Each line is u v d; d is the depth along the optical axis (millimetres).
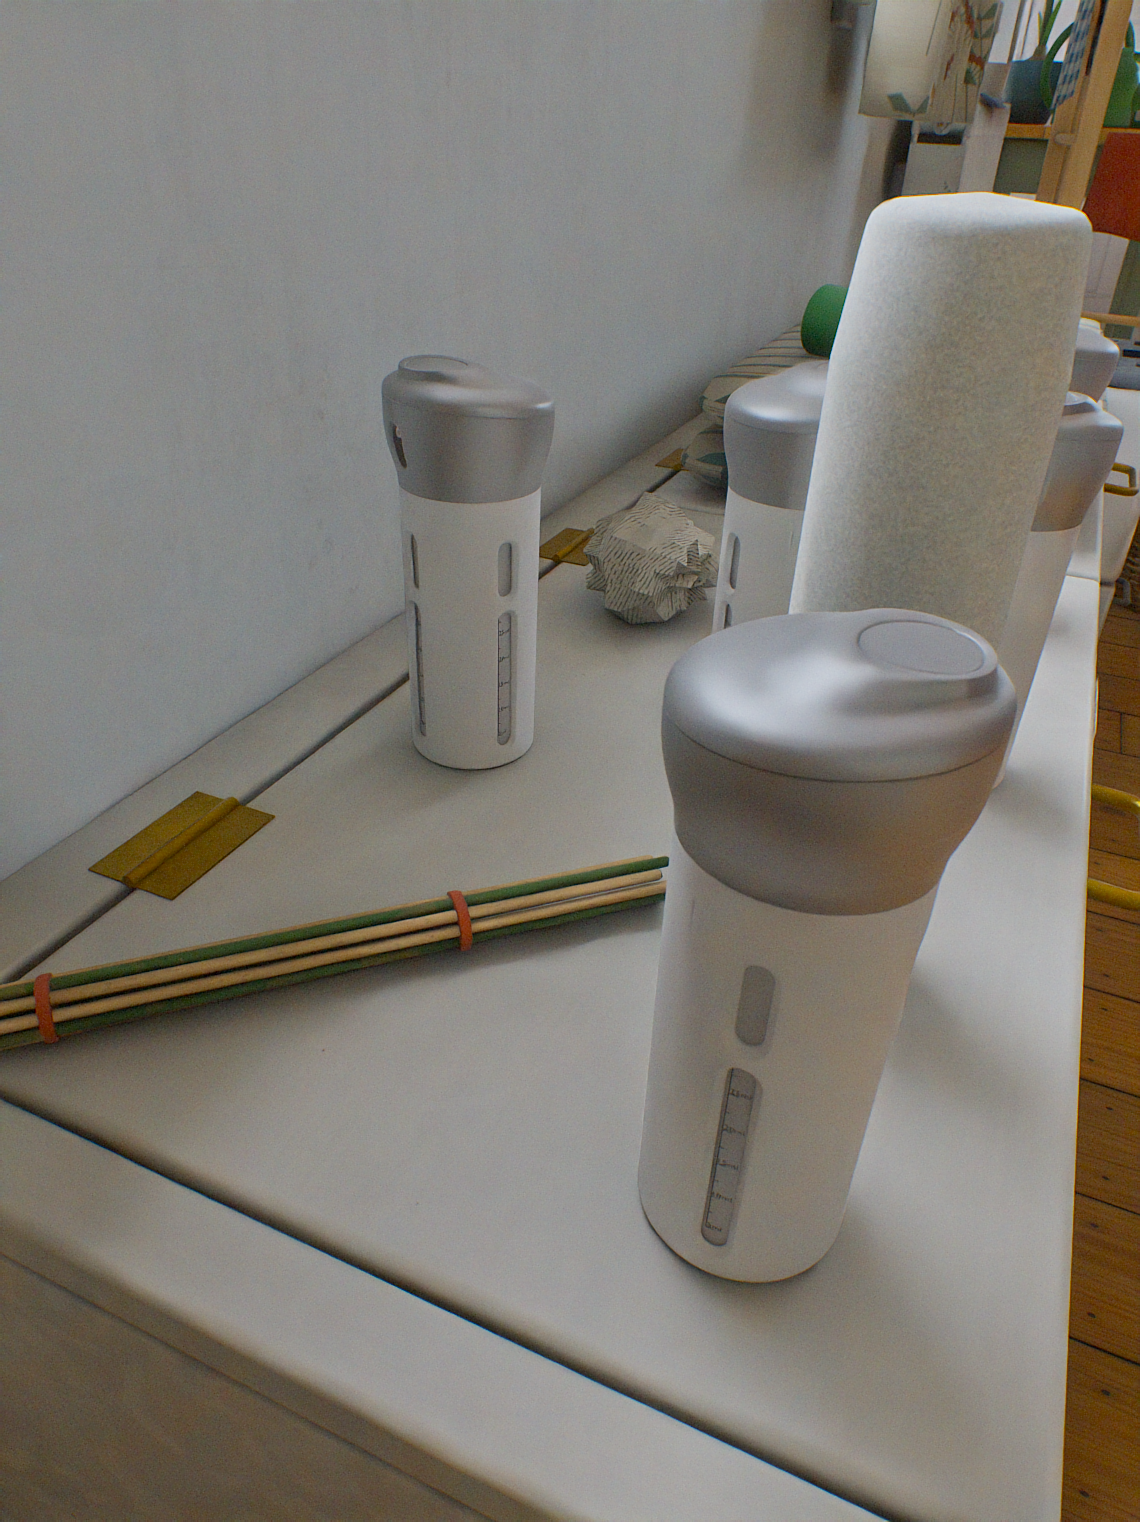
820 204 1298
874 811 183
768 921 206
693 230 908
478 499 402
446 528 409
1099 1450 670
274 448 477
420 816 437
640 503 601
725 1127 243
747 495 419
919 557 261
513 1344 253
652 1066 259
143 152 374
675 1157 256
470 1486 233
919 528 257
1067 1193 294
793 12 1014
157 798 441
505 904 363
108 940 366
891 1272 271
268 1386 253
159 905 383
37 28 327
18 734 386
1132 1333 736
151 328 396
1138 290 2244
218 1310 256
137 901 384
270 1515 295
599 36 665
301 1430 257
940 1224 284
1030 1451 236
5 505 358
